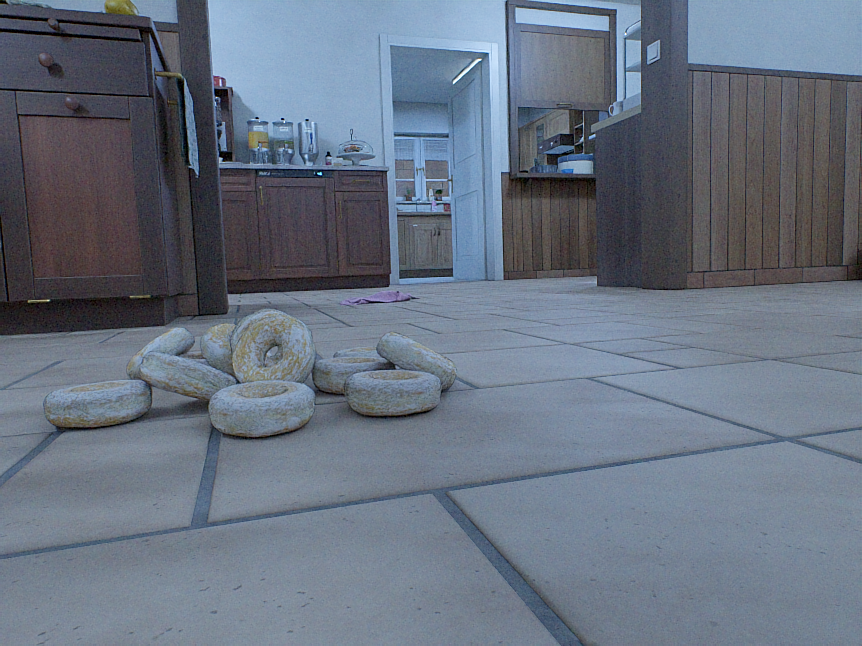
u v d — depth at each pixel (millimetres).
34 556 306
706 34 2632
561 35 5494
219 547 307
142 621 244
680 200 2641
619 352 912
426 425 530
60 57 1541
